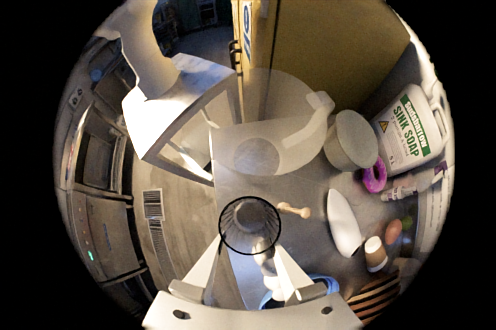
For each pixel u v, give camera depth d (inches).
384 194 7.88
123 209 28.90
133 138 10.50
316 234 7.70
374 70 7.40
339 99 13.13
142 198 38.25
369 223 7.60
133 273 16.27
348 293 4.70
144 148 10.10
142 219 35.23
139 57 6.58
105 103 32.69
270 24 4.87
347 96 12.51
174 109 11.62
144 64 7.80
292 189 8.87
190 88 12.66
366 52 5.57
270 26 5.02
